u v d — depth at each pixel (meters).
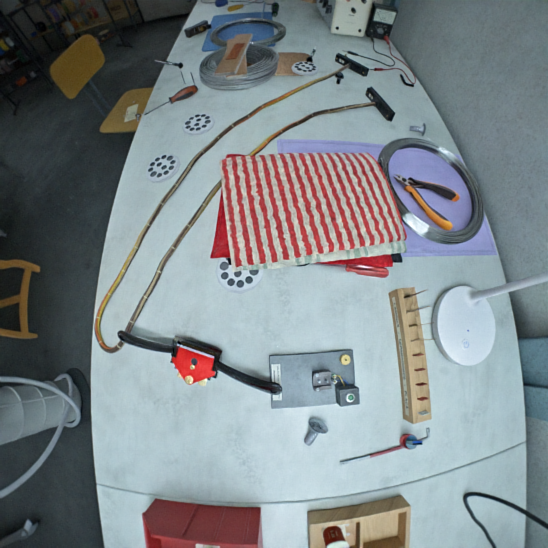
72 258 1.320
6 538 0.699
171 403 0.299
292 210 0.344
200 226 0.373
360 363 0.316
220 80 0.441
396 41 0.600
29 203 1.462
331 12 0.522
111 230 0.373
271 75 0.481
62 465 0.956
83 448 0.998
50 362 1.130
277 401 0.294
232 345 0.324
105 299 0.330
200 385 0.308
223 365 0.295
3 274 1.288
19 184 1.530
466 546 0.222
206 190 0.392
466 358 0.296
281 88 0.477
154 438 0.284
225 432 0.290
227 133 0.432
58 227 1.389
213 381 0.310
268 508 0.258
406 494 0.258
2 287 1.259
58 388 0.927
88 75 0.778
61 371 1.119
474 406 0.292
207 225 0.374
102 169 1.523
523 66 0.249
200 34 0.584
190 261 0.357
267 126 0.437
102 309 0.327
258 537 0.201
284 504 0.260
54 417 0.833
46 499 0.879
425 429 0.286
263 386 0.281
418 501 0.254
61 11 1.352
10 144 1.712
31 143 1.684
